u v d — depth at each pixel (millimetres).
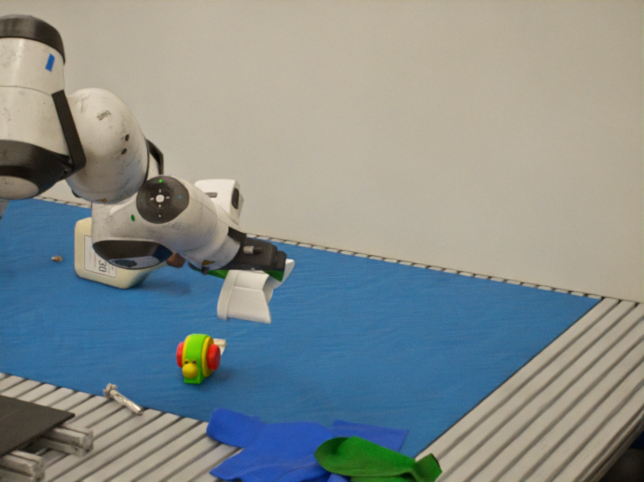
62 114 1819
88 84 3364
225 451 2224
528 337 2700
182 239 2132
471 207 3008
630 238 2871
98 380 2466
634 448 3612
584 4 2805
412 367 2551
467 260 3039
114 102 1867
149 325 2713
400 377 2508
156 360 2555
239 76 3181
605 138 2847
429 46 2967
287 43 3110
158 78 3275
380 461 2158
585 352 2667
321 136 3125
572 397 2446
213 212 2158
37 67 1808
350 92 3070
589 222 2901
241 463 2179
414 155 3038
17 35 1814
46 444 2219
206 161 3269
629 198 2854
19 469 2105
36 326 2695
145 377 2483
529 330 2734
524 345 2661
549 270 2963
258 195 3229
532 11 2854
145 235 2133
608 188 2868
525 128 2916
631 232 2868
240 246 2282
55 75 1827
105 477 2134
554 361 2594
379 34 3010
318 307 2824
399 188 3071
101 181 1908
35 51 1815
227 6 3154
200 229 2135
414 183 3053
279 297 2872
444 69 2964
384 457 2168
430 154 3021
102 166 1879
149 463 2180
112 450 2218
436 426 2324
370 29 3017
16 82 1792
